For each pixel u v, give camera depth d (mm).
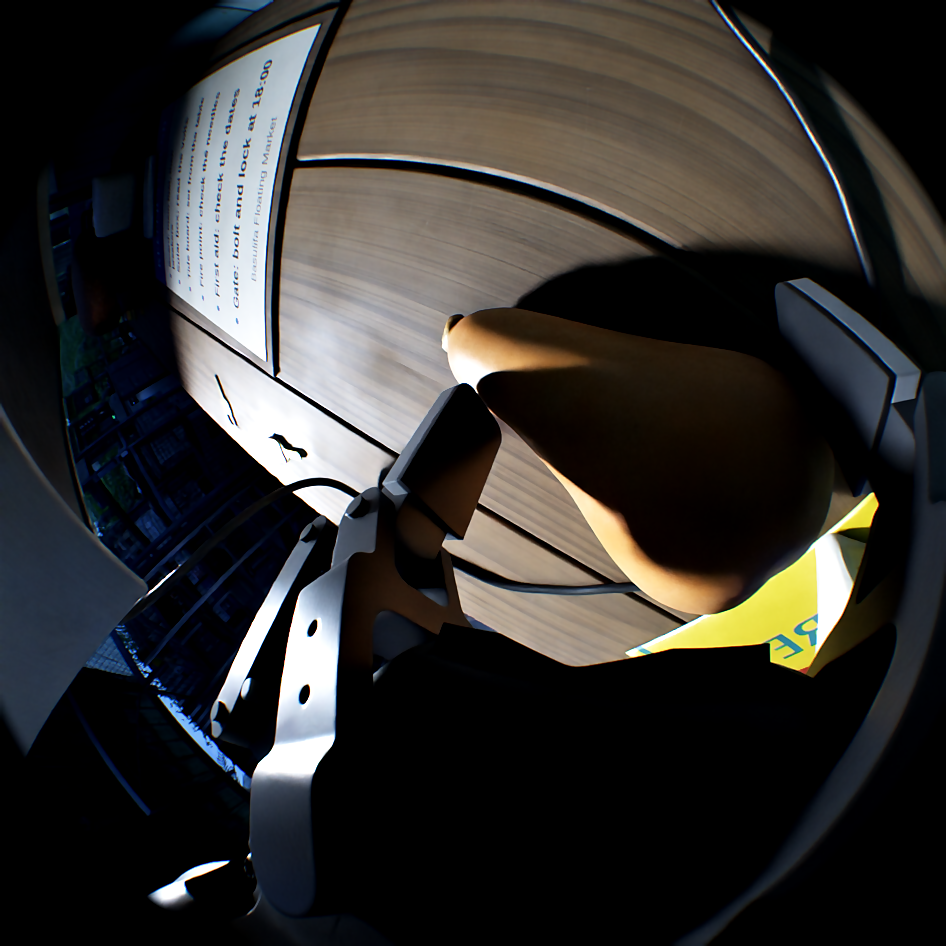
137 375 2555
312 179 90
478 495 79
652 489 51
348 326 133
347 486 196
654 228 63
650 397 52
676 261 66
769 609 108
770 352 64
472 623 692
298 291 132
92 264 152
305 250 115
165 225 140
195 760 1132
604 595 161
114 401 2225
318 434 197
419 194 83
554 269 84
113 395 2229
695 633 142
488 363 78
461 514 73
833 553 66
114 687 923
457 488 74
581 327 70
